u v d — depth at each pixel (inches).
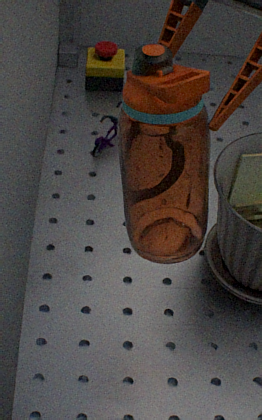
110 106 40.35
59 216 33.10
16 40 21.64
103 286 30.04
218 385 27.04
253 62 18.31
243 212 29.39
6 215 21.96
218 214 28.03
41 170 35.46
